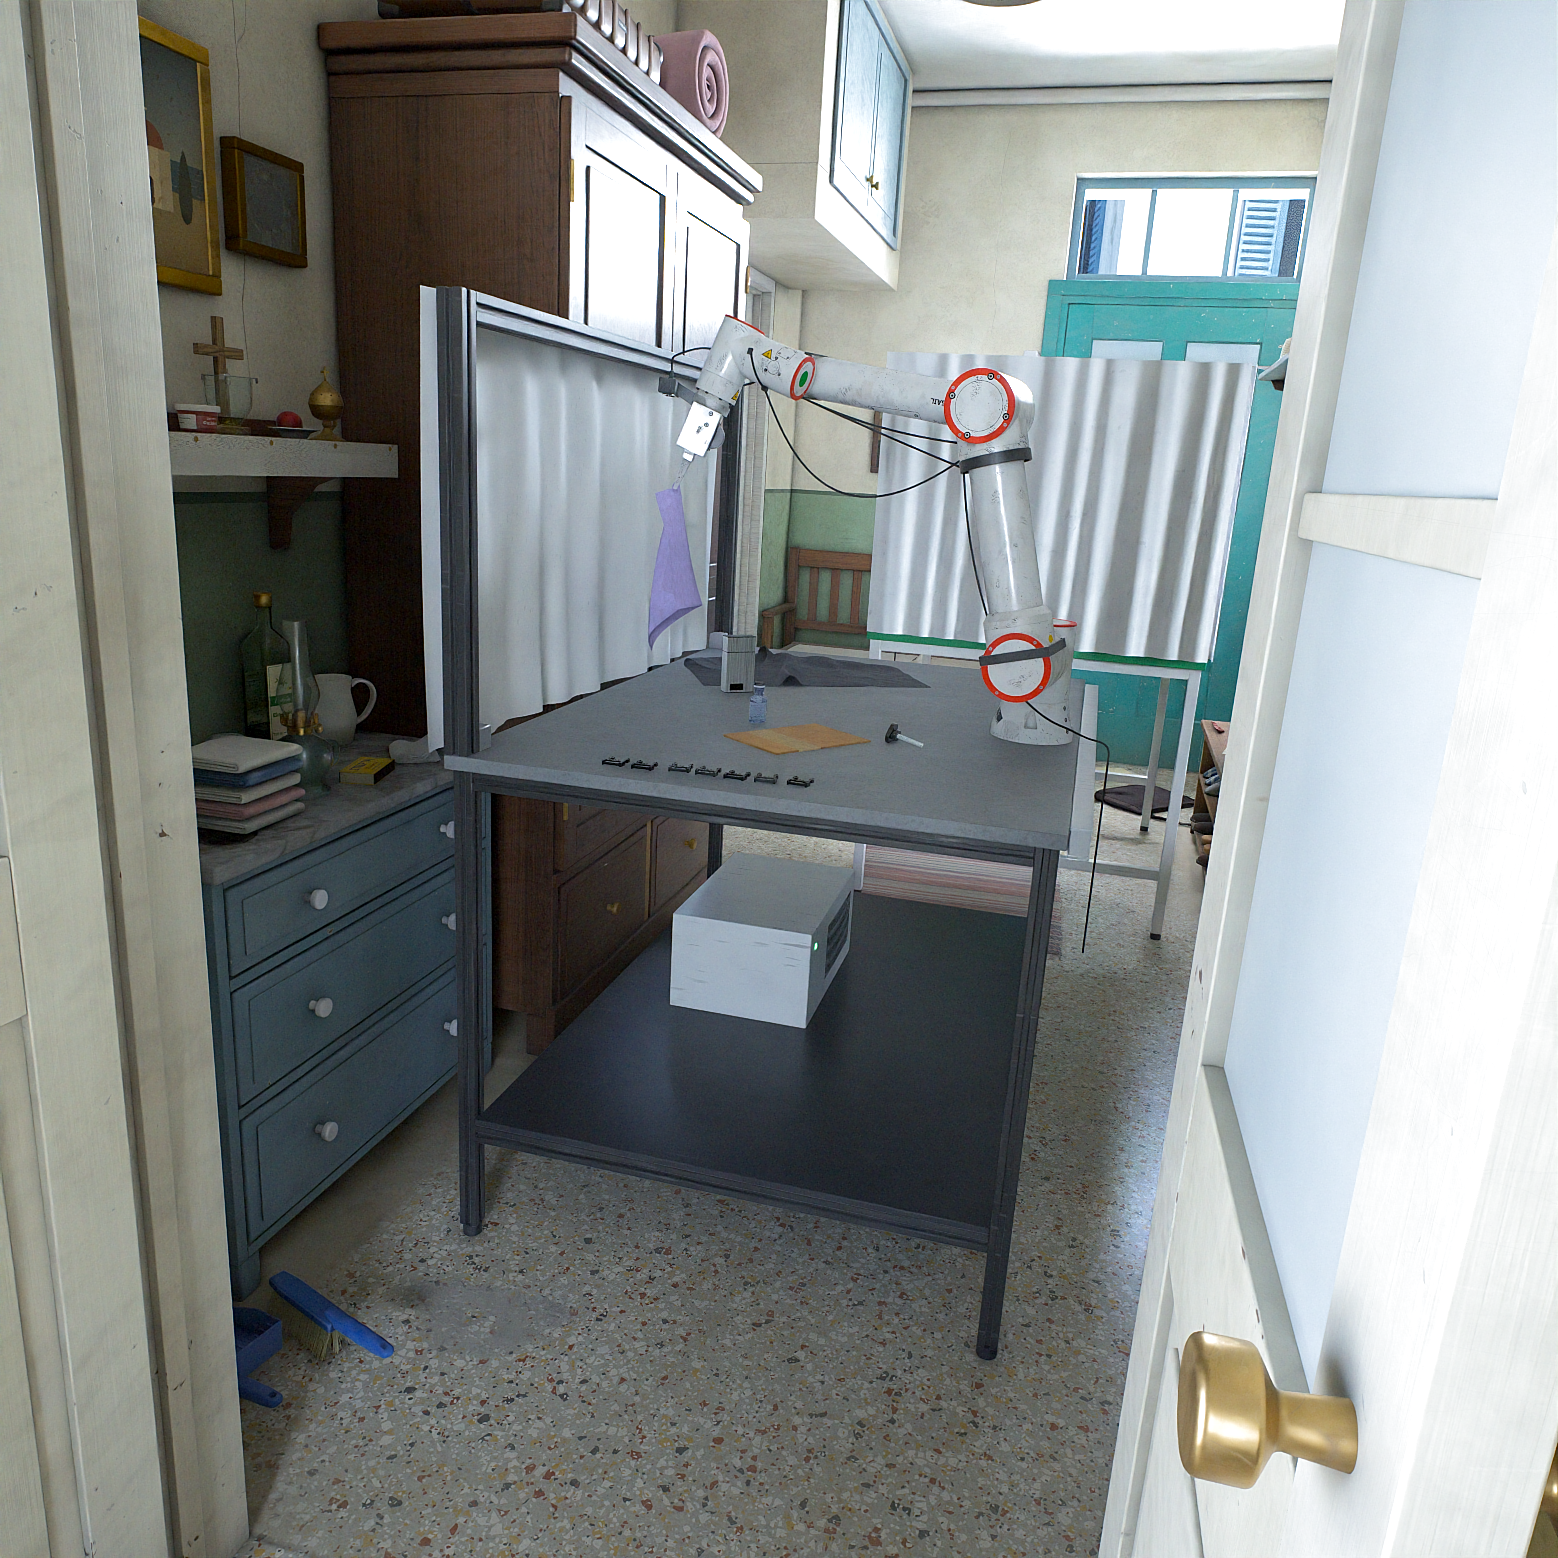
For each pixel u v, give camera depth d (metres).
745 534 5.350
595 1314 1.829
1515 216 0.383
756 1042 2.245
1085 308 5.231
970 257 5.311
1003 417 1.857
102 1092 1.063
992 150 5.186
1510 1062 0.281
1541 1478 0.304
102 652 1.038
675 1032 2.265
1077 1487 1.565
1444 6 0.497
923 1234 1.760
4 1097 0.977
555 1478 1.532
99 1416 1.109
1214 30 4.313
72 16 0.934
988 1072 2.183
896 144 4.791
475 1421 1.615
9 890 0.947
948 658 5.665
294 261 2.151
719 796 1.671
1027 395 1.939
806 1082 2.109
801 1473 1.562
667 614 2.217
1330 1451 0.353
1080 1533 1.497
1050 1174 2.270
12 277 0.881
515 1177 2.163
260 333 2.138
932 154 5.255
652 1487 1.527
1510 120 0.398
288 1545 1.418
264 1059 1.778
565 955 2.589
